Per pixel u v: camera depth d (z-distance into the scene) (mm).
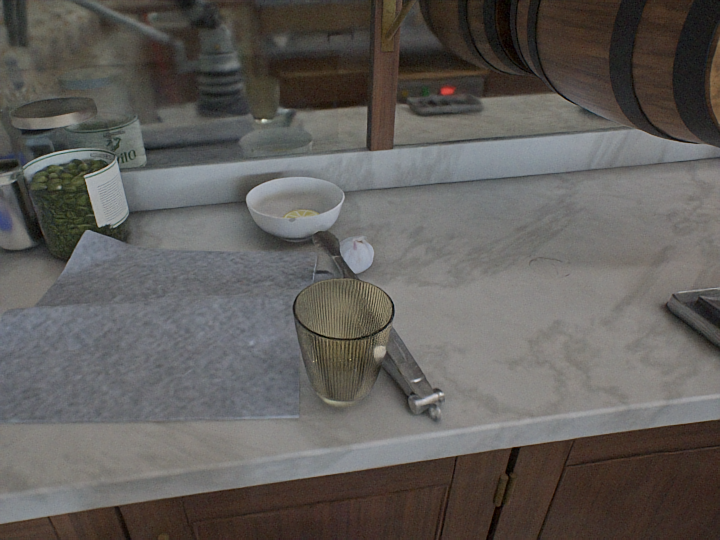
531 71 743
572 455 491
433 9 727
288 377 479
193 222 773
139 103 739
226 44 714
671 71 471
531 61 699
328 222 677
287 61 737
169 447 418
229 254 680
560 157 867
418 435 419
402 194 831
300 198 771
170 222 776
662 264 623
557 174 878
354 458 420
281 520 484
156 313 552
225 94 749
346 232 726
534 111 830
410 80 776
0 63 687
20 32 672
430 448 427
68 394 470
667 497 559
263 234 731
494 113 822
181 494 413
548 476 504
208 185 807
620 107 556
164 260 672
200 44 709
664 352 491
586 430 444
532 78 800
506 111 823
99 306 563
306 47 730
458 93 797
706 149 899
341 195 709
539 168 873
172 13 684
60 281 635
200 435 428
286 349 513
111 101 732
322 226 673
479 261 646
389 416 437
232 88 746
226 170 798
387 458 426
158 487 405
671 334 513
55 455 416
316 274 628
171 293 606
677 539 611
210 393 465
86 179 627
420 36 744
